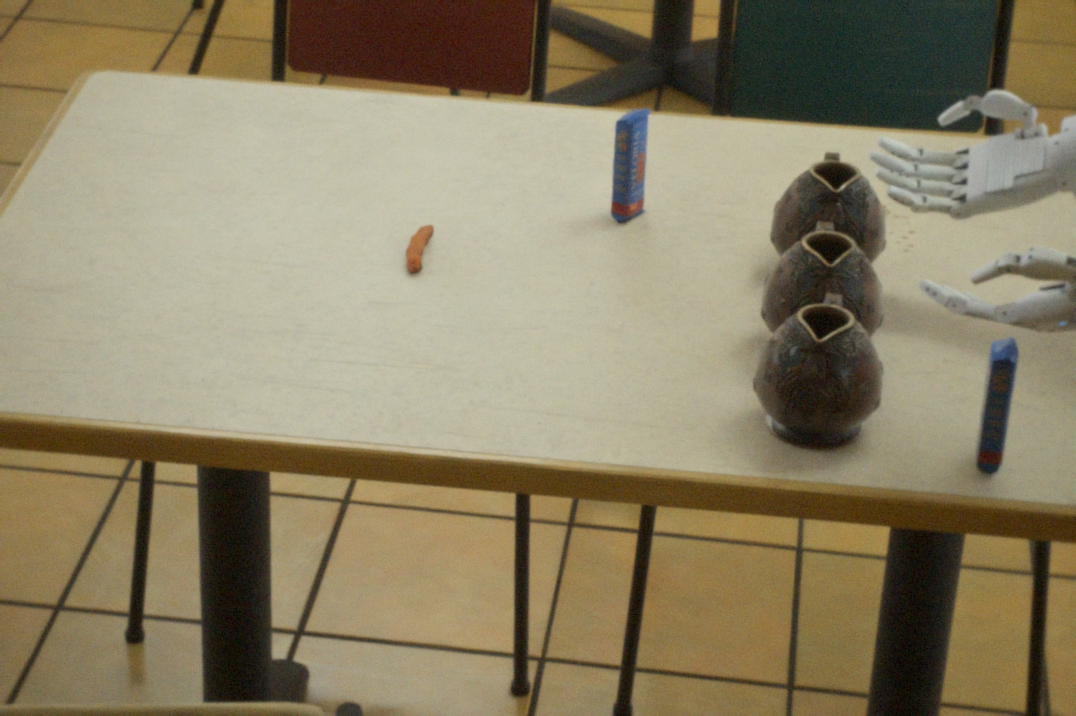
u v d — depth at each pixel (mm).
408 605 3283
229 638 2729
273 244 2512
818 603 3323
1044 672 3218
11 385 2259
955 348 2382
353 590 3307
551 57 4848
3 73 4679
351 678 3146
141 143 2699
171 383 2273
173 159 2669
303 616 3257
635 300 2441
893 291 2476
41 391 2252
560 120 2792
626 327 2394
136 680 3127
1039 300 2066
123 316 2375
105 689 3110
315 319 2384
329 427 2218
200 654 3177
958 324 2423
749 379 2318
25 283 2423
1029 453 2225
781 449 2215
